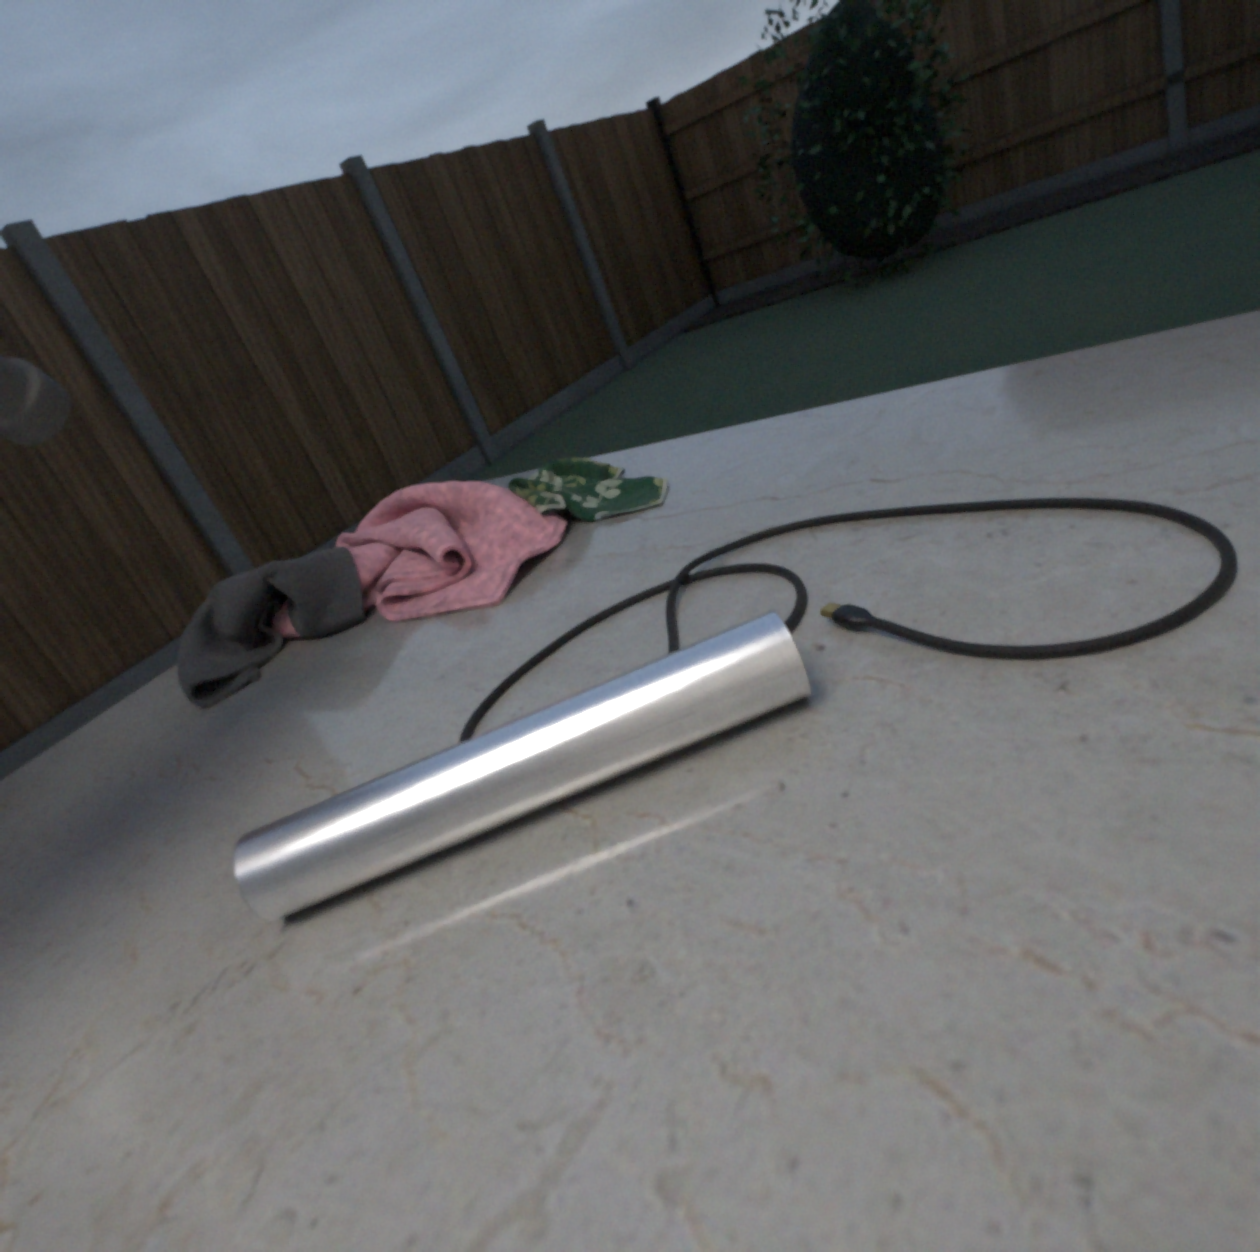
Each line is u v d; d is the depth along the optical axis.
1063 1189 0.163
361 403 4.442
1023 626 0.331
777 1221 0.177
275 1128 0.251
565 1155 0.208
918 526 0.445
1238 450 0.388
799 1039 0.212
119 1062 0.305
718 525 0.561
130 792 0.539
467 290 5.145
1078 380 0.545
